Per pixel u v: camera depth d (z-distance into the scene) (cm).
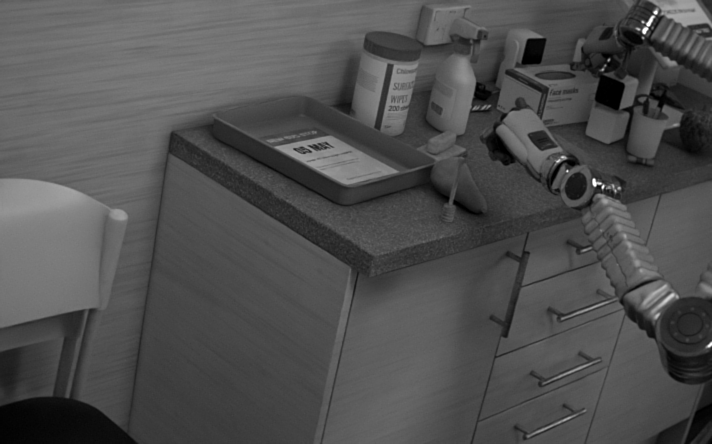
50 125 227.5
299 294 229.5
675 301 188.4
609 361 297.2
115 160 240.5
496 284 252.1
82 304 225.2
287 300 231.8
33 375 247.9
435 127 271.2
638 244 197.7
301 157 243.8
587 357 284.0
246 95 256.0
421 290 236.2
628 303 192.4
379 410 242.7
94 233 221.3
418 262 225.0
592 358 283.6
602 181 204.1
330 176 238.5
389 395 242.9
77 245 221.1
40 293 219.6
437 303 241.3
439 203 238.8
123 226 220.3
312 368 230.1
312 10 258.7
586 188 203.4
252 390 242.0
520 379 273.0
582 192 203.6
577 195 204.2
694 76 339.8
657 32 257.7
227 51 248.1
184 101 246.0
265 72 257.0
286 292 231.6
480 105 285.6
